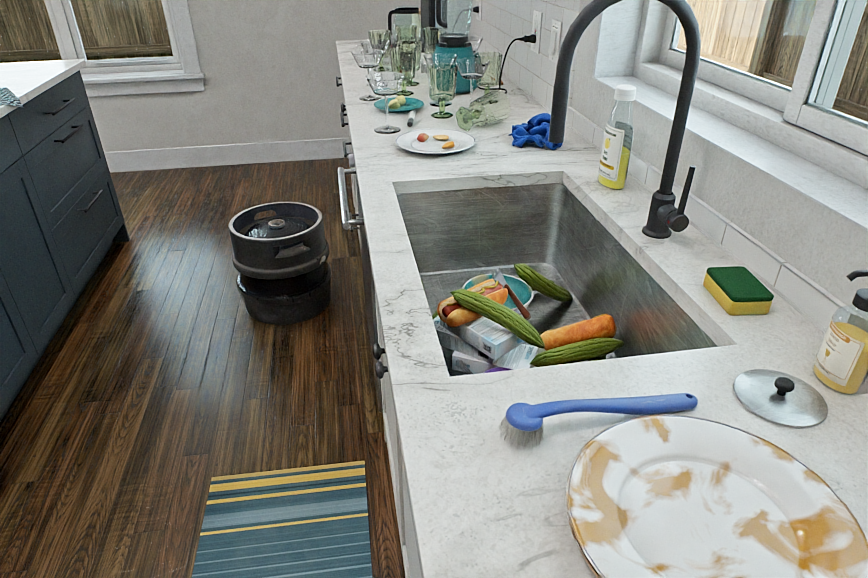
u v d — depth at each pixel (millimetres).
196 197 3652
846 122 928
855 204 840
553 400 732
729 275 925
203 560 1551
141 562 1550
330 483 1766
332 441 1916
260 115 4023
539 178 1414
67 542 1600
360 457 1857
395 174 1398
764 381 747
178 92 3864
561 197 1430
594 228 1270
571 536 569
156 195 3686
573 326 1173
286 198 3625
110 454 1871
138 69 3849
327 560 1550
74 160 2585
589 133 1590
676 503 586
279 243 2274
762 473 608
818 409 705
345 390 2126
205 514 1674
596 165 1442
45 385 2156
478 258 1504
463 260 1500
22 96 2125
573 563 545
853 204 840
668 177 1058
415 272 1004
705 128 1155
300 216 2586
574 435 682
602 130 1520
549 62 1830
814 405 710
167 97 3868
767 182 951
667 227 1102
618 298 1181
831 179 923
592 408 675
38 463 1840
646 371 778
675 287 973
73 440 1923
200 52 3762
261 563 1543
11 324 1987
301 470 1809
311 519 1659
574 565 543
